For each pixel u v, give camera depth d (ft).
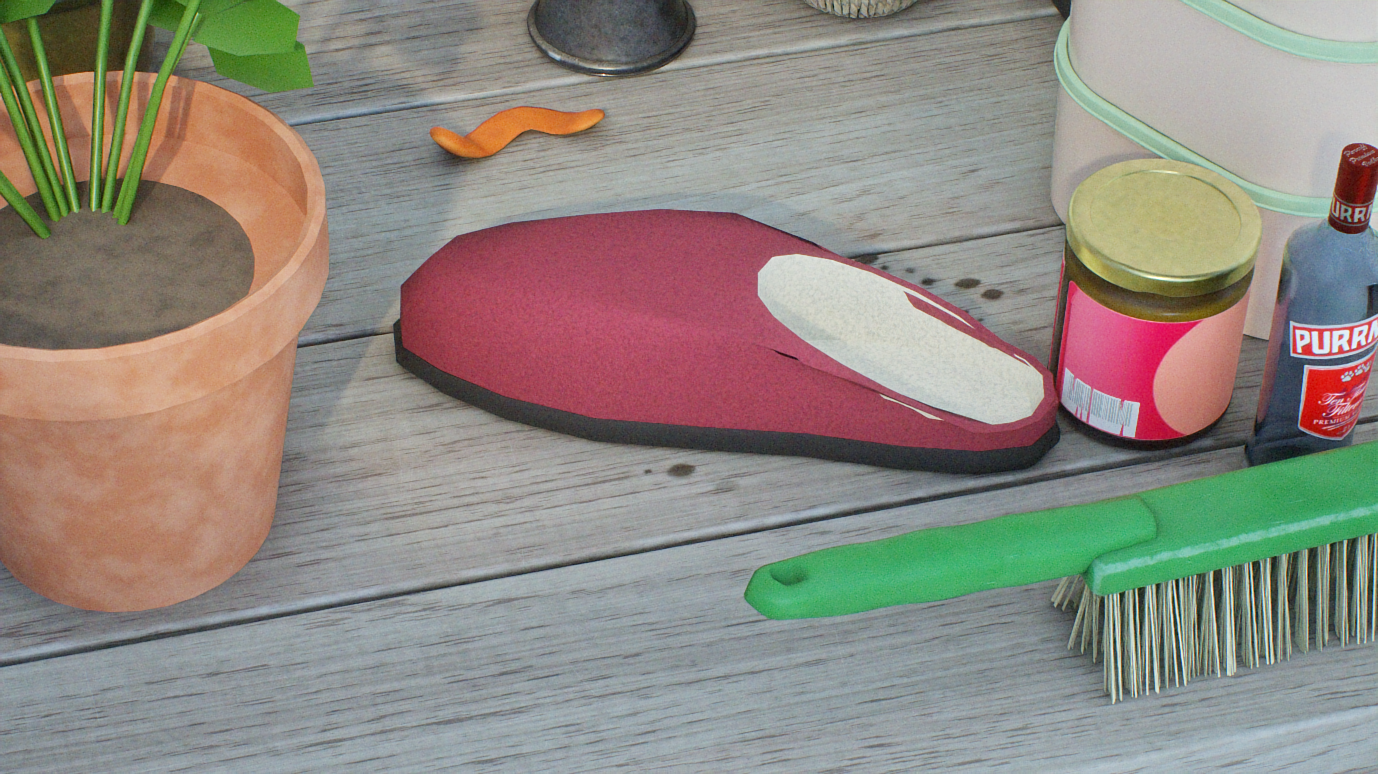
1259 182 3.860
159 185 3.608
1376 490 3.516
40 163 3.522
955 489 3.798
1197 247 3.697
